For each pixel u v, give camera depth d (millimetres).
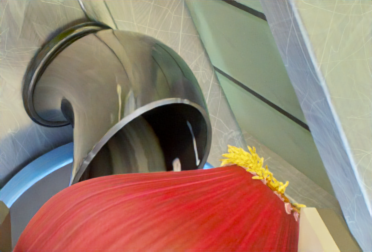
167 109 410
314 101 427
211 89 511
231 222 194
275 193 206
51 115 464
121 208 193
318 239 175
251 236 194
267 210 202
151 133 409
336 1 393
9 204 457
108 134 343
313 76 410
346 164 431
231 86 767
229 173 210
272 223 200
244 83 725
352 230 478
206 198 198
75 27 468
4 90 476
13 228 497
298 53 412
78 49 437
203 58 503
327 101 411
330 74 404
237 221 195
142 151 403
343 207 472
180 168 373
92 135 352
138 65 372
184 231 188
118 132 426
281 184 208
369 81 411
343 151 426
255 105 728
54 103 448
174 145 388
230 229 193
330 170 459
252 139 785
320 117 431
